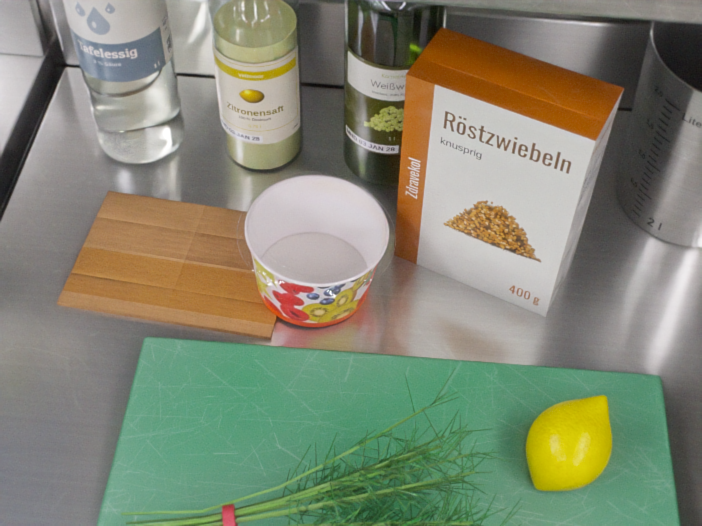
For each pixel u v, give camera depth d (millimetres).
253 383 764
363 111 855
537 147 705
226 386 762
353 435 738
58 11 964
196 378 766
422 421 746
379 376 770
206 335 815
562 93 704
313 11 935
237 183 920
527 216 758
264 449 730
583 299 844
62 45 996
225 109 881
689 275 862
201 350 782
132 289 837
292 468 721
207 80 1006
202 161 936
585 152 687
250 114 868
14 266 856
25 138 991
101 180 919
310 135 960
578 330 824
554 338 819
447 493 682
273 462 723
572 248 813
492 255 809
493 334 820
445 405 755
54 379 787
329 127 967
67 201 903
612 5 525
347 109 875
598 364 804
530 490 713
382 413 750
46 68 1031
